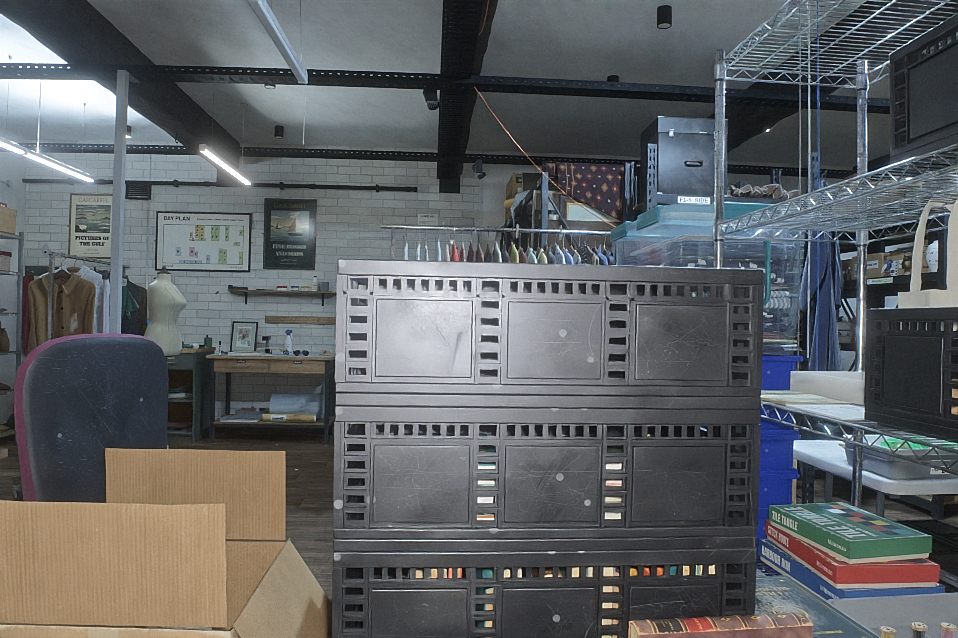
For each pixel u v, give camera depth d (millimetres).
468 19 3253
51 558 1012
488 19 3360
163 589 1026
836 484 5054
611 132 6274
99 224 6776
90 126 6285
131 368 2012
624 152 7001
